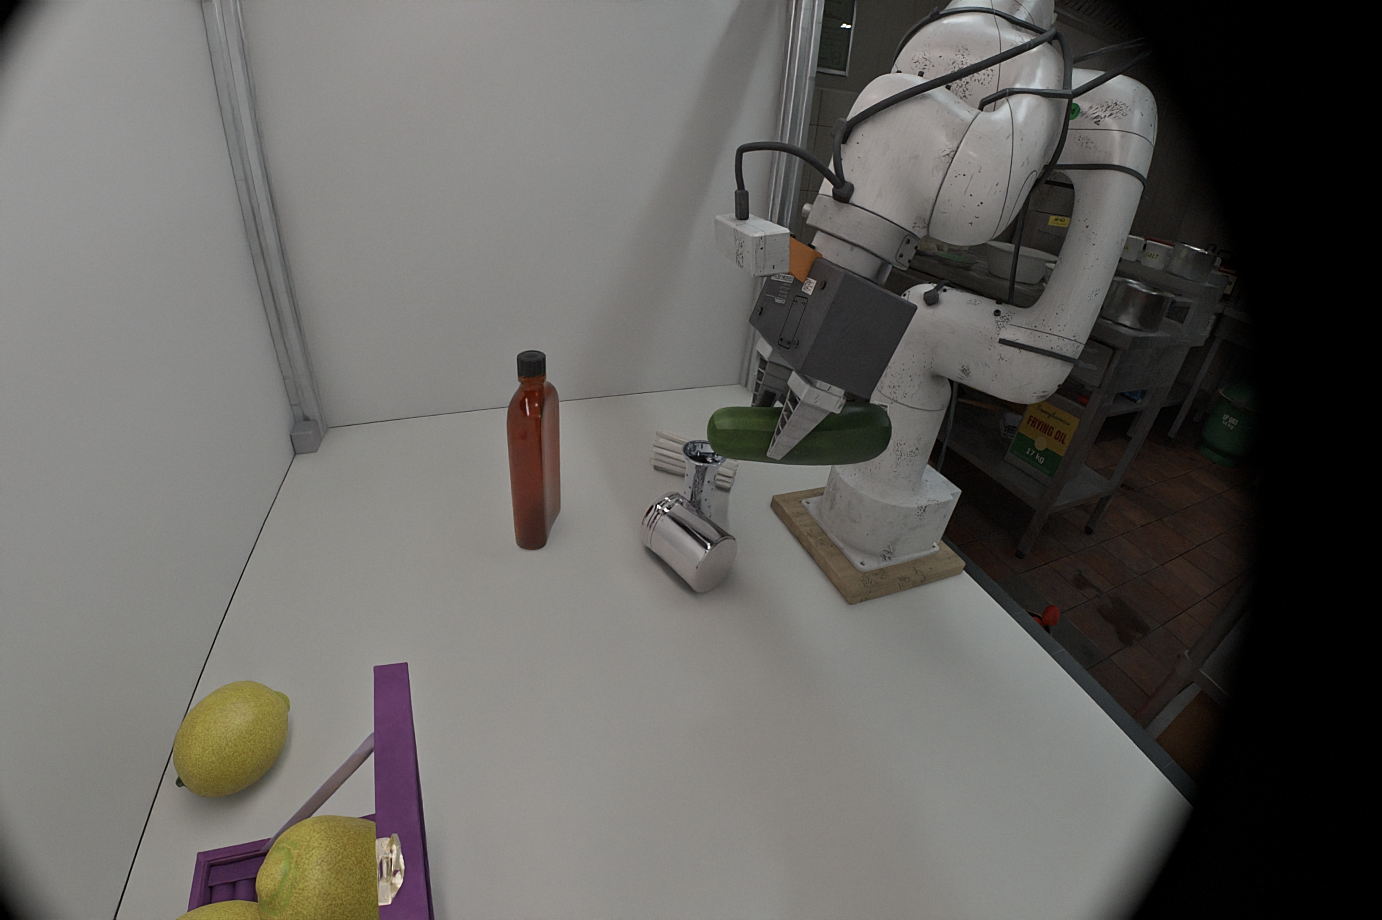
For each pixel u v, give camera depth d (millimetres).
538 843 342
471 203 732
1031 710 403
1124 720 383
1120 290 1349
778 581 555
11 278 262
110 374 361
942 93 255
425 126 667
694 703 435
